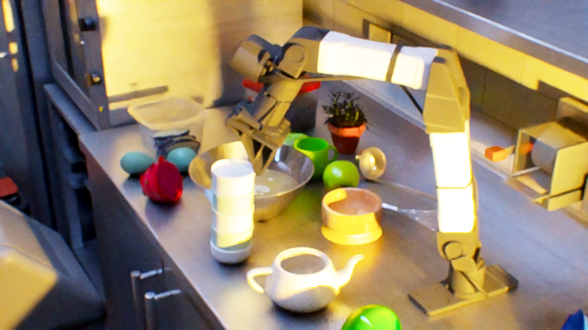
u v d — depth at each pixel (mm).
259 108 1425
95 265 2817
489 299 1494
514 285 1518
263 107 1420
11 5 2523
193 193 1833
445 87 1294
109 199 2004
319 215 1752
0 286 1725
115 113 2135
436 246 1648
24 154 2811
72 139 2808
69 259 1974
